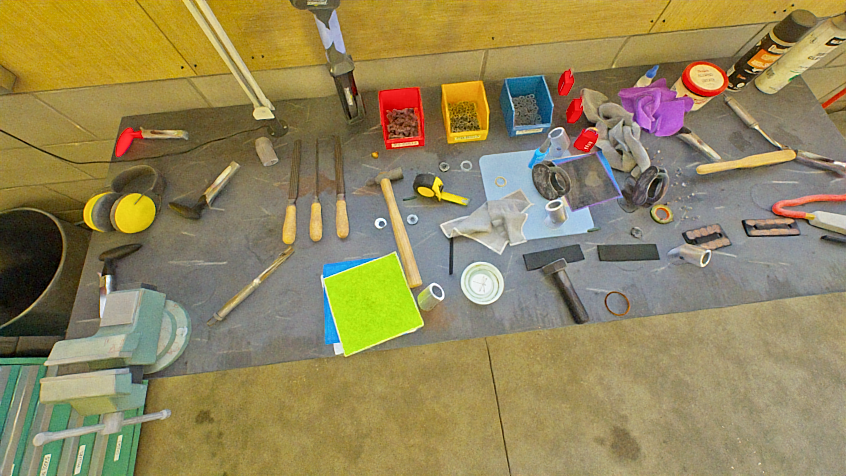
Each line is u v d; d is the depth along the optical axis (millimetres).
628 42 913
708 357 1531
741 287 747
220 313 707
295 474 1380
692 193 832
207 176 859
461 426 1438
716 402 1465
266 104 817
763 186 838
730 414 1448
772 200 824
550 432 1428
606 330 1577
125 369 570
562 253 772
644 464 1384
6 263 1291
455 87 878
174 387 1501
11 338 1368
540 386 1492
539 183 811
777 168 856
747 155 871
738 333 1568
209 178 857
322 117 924
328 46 696
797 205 819
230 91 908
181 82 861
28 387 998
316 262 774
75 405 563
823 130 898
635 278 756
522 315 728
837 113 1303
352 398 1480
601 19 836
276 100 957
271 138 900
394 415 1455
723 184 841
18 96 843
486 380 1503
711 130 900
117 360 600
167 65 811
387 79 933
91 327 725
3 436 945
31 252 1347
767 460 1387
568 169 853
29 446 999
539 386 1492
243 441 1423
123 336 577
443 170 854
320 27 659
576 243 787
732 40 950
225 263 775
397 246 787
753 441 1411
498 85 961
